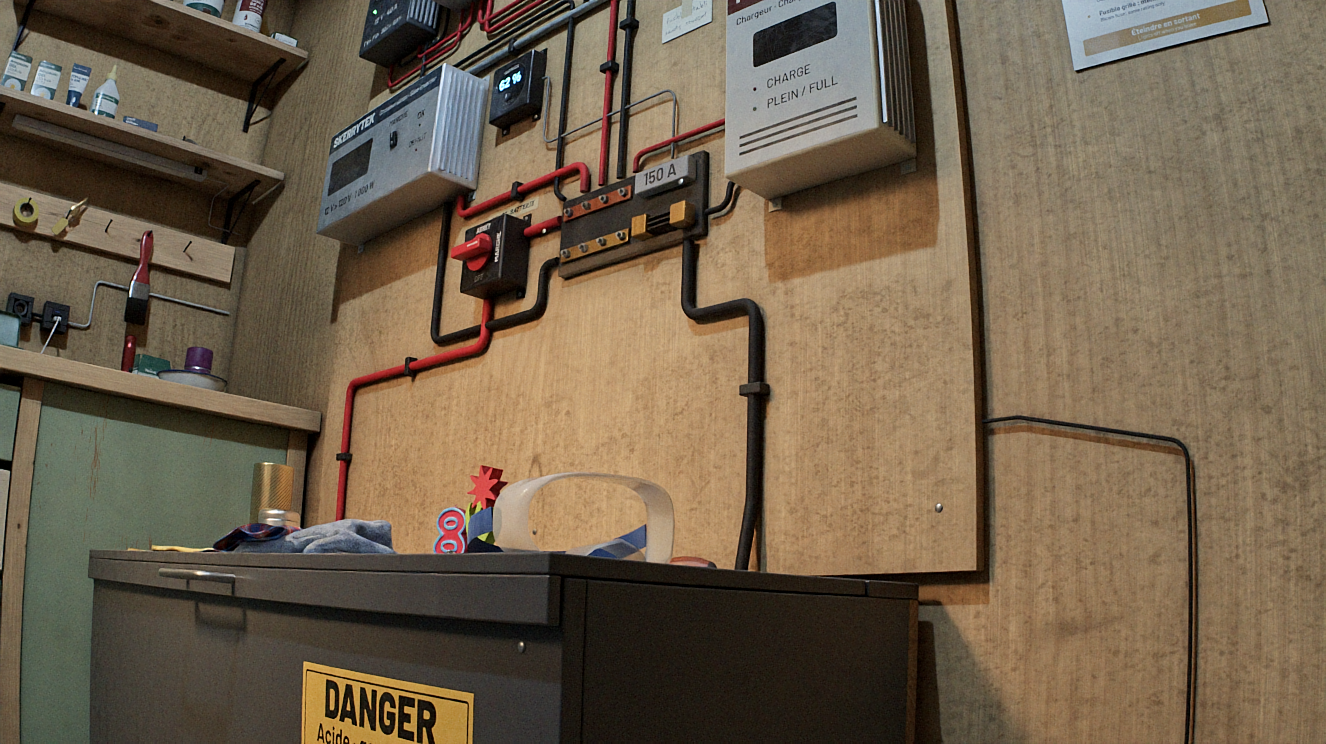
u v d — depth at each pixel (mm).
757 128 1068
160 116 2158
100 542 1520
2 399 1403
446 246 1608
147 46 2133
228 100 2302
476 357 1491
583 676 618
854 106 981
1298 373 727
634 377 1250
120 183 2074
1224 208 793
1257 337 758
